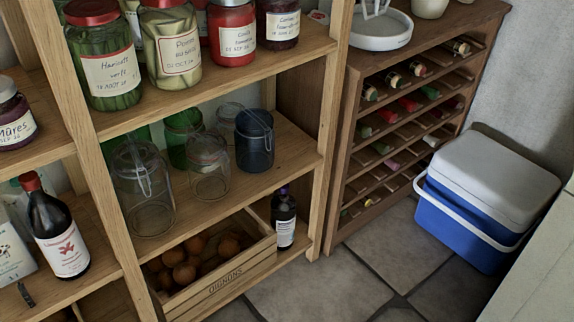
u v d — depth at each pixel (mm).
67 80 632
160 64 770
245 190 1115
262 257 1334
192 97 803
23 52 818
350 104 1139
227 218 1519
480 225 1468
